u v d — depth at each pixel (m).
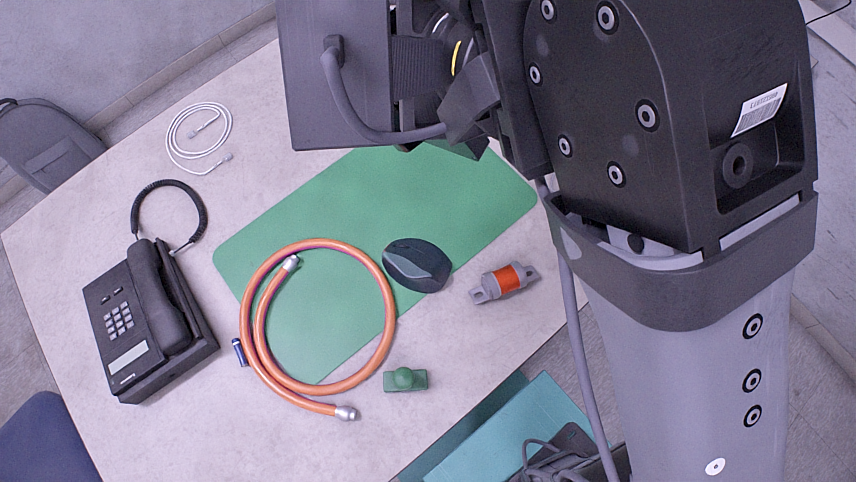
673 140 0.093
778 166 0.114
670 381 0.126
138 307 0.626
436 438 0.596
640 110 0.098
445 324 0.653
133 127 1.702
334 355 0.638
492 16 0.132
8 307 1.431
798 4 0.094
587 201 0.139
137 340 0.600
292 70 0.185
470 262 0.687
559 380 1.324
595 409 0.191
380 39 0.184
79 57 1.440
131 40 1.540
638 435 0.156
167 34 1.626
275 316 0.660
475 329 0.650
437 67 0.207
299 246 0.685
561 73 0.122
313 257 0.693
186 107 0.805
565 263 0.167
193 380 0.628
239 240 0.706
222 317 0.662
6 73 1.283
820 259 1.169
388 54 0.187
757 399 0.130
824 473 1.182
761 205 0.106
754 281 0.111
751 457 0.138
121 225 0.722
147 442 0.595
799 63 0.098
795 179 0.107
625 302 0.122
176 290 0.632
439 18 0.237
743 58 0.093
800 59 0.097
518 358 0.633
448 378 0.625
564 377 1.327
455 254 0.690
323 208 0.723
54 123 1.373
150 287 0.605
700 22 0.089
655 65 0.088
